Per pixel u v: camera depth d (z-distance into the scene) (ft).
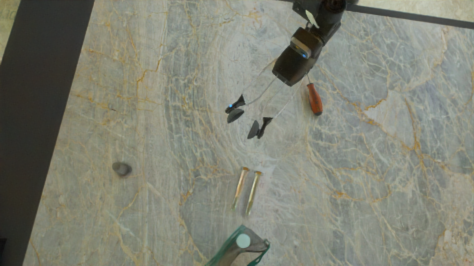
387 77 3.278
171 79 3.280
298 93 3.251
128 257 2.979
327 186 3.088
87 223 3.033
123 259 2.976
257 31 3.370
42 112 3.226
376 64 3.303
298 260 2.971
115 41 3.354
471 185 3.087
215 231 3.017
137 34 3.367
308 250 2.986
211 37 3.359
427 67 3.296
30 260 2.976
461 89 3.255
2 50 6.030
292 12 3.407
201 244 2.997
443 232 3.012
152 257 2.978
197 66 3.304
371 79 3.275
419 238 3.003
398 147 3.152
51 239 3.008
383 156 3.137
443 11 6.148
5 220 3.043
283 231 3.016
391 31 3.367
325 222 3.030
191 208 3.055
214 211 3.049
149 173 3.114
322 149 3.151
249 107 3.226
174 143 3.164
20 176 3.115
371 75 3.283
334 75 3.283
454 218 3.034
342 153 3.143
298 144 3.160
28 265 2.969
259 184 3.093
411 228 3.018
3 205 3.067
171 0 3.435
